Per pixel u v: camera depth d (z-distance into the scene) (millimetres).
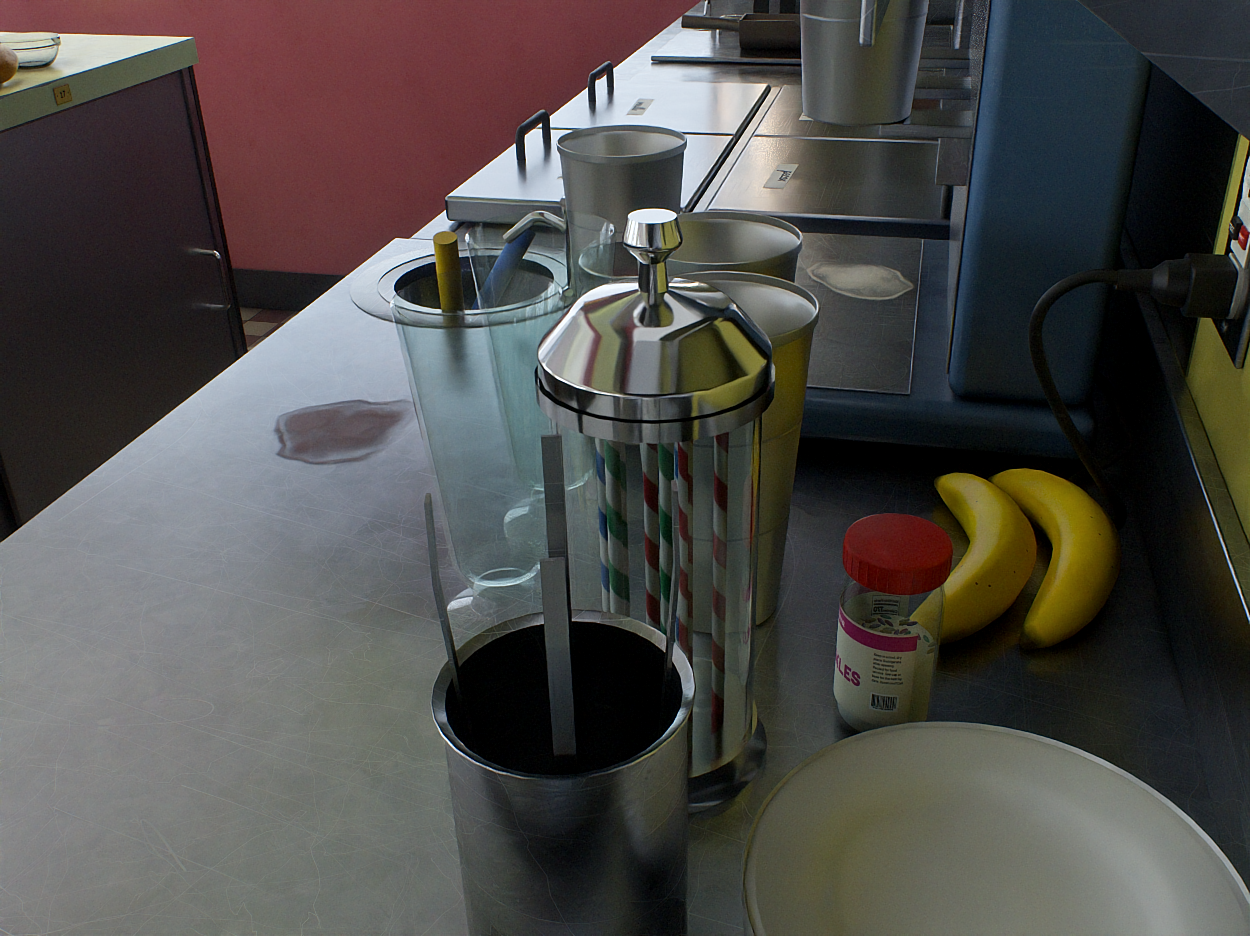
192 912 488
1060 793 488
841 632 555
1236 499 576
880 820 486
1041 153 703
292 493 787
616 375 433
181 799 544
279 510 768
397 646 640
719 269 642
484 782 385
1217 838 512
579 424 443
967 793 496
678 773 406
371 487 792
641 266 451
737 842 515
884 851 473
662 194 870
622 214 866
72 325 1946
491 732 453
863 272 1002
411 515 759
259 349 1000
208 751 572
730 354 441
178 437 861
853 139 1468
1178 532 633
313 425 873
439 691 410
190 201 2227
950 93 839
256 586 693
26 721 594
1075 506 689
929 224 1177
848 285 976
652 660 438
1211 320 657
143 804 542
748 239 724
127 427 2107
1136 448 767
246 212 3449
